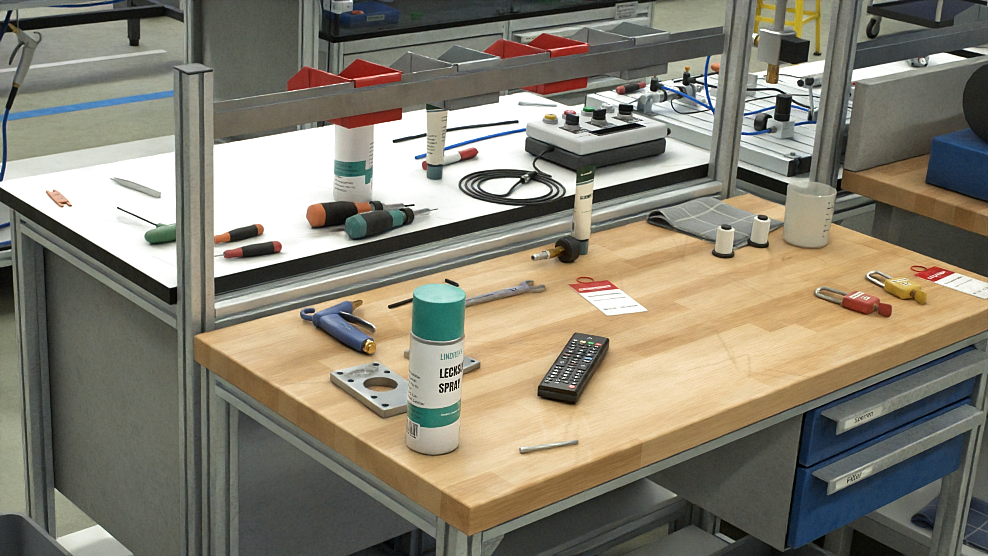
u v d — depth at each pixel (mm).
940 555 2777
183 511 2382
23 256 2639
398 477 1920
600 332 2323
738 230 2762
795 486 2382
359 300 2344
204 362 2223
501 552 2942
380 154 2915
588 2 5819
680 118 3340
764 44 2937
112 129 6087
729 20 2878
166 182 2693
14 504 3433
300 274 2409
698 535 3161
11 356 4132
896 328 2404
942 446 2623
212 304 2265
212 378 2235
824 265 2645
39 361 2726
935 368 2510
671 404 2109
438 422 1919
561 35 5691
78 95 6509
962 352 2569
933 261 2695
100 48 7272
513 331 2308
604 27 5826
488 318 2348
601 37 2791
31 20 6656
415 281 2470
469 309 2377
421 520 1919
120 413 2574
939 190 2907
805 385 2217
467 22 5417
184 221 2207
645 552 3088
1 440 3700
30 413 2742
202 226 2224
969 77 3146
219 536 2325
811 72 3940
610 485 2038
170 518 2514
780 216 2872
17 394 3928
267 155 2869
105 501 2683
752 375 2212
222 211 2572
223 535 2329
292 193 2677
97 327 2574
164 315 2305
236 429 2284
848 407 2356
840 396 2346
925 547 3094
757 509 2443
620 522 3084
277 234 2486
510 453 1952
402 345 2238
